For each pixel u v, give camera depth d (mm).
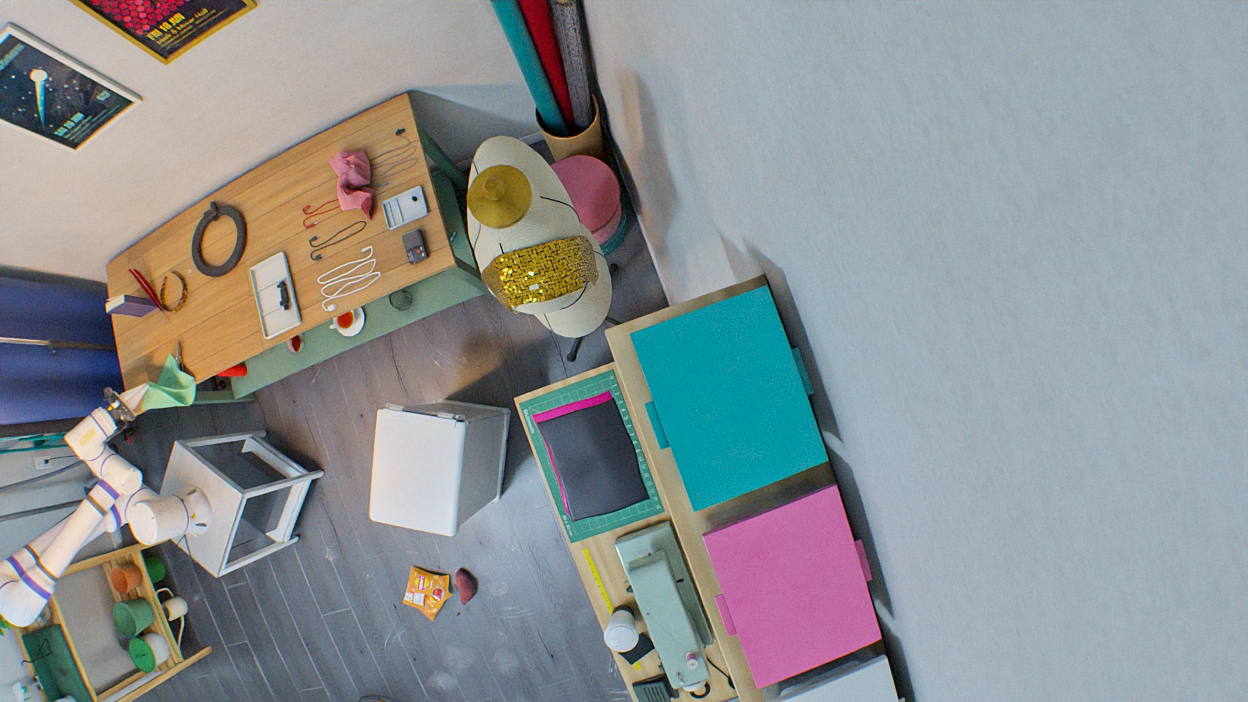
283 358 2213
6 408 1148
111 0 748
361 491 2370
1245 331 132
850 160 401
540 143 2404
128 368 1622
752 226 741
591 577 1618
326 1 1133
